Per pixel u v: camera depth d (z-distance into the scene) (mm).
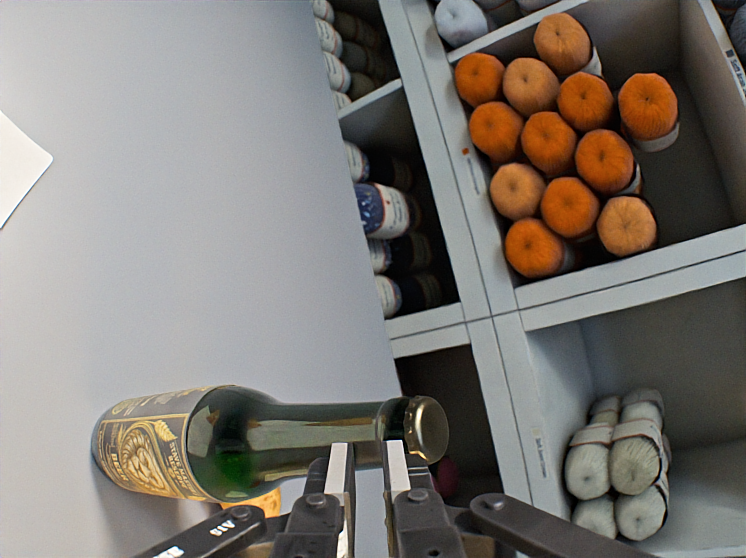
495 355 632
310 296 495
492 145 603
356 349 534
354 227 594
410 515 109
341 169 604
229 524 106
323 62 637
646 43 683
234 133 463
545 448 594
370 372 544
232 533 102
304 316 480
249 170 468
